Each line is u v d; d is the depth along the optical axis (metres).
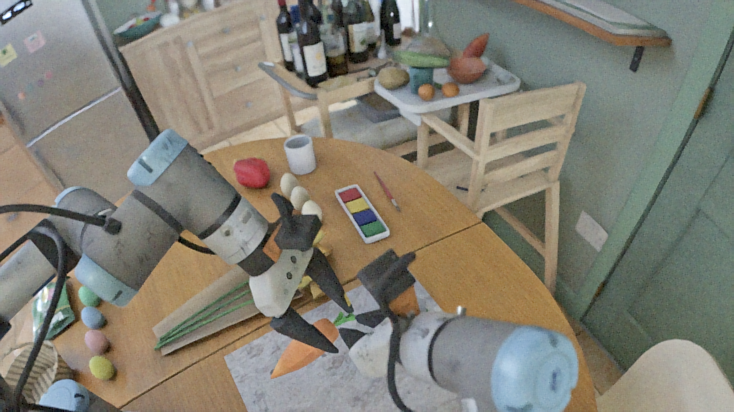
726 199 0.759
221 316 0.725
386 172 0.898
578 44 0.835
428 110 0.969
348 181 0.891
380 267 0.315
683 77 0.654
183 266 0.813
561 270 1.509
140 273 0.319
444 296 0.745
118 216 0.292
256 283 0.414
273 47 1.836
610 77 0.830
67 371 0.688
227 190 0.336
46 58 1.061
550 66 0.969
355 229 0.824
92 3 1.240
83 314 0.713
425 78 0.951
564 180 1.229
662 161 0.856
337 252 0.800
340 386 0.681
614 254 1.208
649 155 0.877
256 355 0.712
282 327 0.436
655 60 0.684
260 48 1.799
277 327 0.437
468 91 1.014
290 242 0.354
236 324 0.743
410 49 1.200
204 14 1.455
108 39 1.503
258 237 0.373
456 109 1.476
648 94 0.770
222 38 1.636
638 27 0.581
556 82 0.994
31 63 1.028
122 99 1.488
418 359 0.318
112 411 0.542
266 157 0.954
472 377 0.263
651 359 0.766
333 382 0.684
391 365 0.323
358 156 0.931
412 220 0.828
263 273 0.406
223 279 0.752
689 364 0.680
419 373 0.329
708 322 1.018
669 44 0.615
